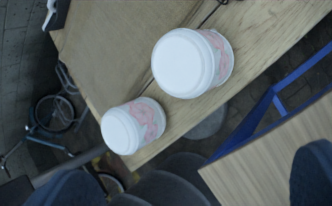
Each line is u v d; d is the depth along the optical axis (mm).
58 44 615
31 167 2737
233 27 303
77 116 2242
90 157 721
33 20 1243
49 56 1718
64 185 66
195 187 1131
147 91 440
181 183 1150
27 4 1080
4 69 1381
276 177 294
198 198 1101
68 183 69
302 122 253
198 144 1394
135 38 413
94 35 486
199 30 259
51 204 57
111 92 499
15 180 489
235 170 336
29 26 1258
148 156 494
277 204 302
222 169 351
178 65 253
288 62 933
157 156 1653
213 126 1224
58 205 60
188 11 330
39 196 59
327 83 827
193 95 258
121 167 1995
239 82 323
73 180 72
